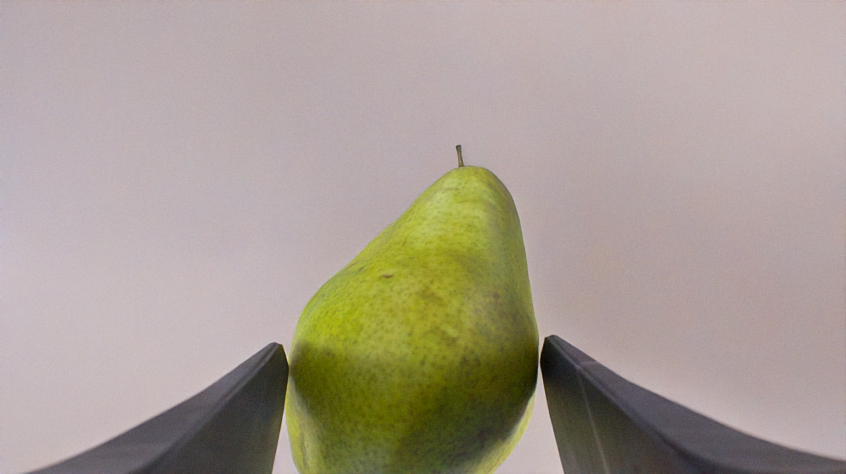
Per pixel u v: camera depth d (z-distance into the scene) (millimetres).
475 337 134
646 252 235
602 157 231
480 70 228
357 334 137
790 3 225
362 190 232
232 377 119
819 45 227
